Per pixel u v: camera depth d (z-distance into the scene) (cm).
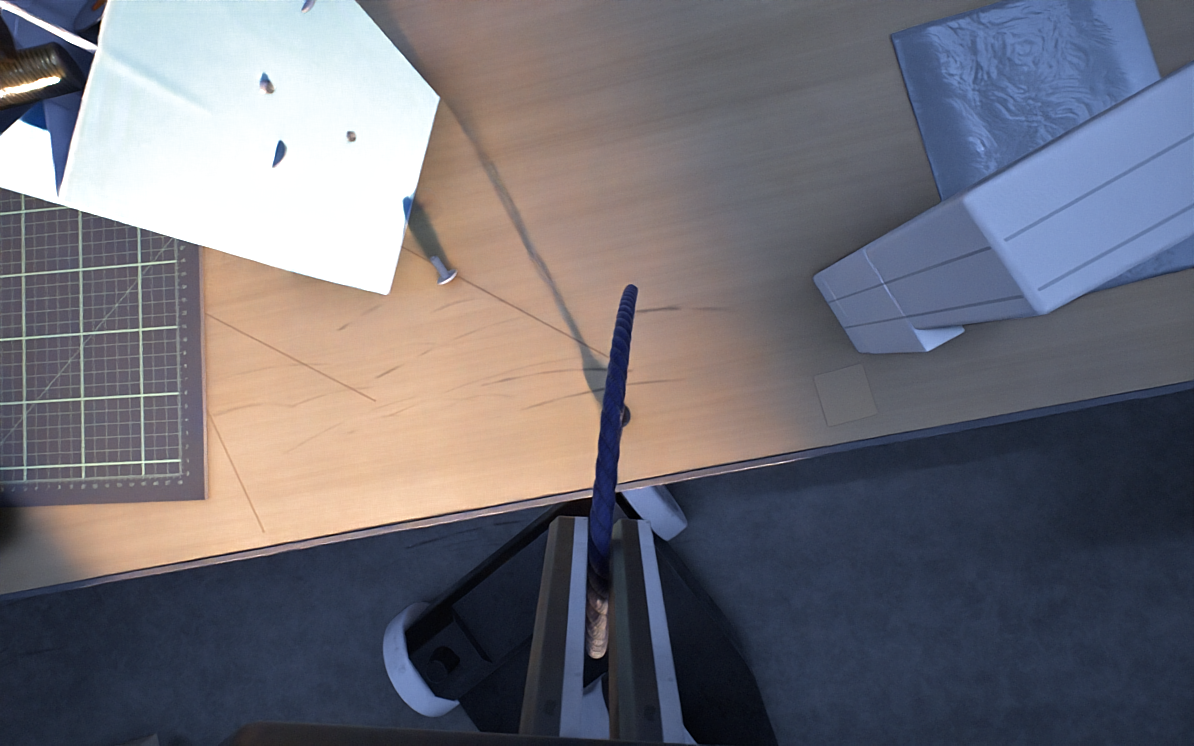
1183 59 34.2
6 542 41.5
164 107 21.2
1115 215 17.6
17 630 123.9
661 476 36.5
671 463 36.5
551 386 37.5
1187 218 17.3
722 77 37.2
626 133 37.8
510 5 39.0
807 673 105.5
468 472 37.9
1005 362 34.5
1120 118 17.6
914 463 105.1
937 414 34.8
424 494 38.2
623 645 9.2
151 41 20.2
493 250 38.4
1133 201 17.5
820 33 36.6
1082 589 101.1
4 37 17.5
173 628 119.9
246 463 39.7
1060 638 101.1
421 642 92.9
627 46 38.0
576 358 37.4
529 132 38.5
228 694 117.9
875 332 31.0
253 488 39.5
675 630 92.1
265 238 27.3
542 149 38.3
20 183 20.7
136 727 119.8
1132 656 99.7
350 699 114.9
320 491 39.0
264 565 118.3
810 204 36.2
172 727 118.9
